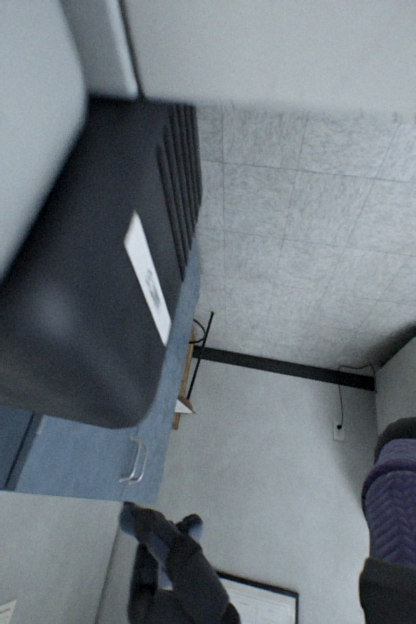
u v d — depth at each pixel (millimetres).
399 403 1733
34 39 60
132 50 88
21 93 58
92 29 85
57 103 68
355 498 1961
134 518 188
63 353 84
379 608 110
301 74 84
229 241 1431
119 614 1752
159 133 122
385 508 214
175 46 85
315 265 1449
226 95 92
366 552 1839
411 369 1648
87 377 99
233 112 966
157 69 90
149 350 139
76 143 93
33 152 63
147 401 149
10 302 74
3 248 60
